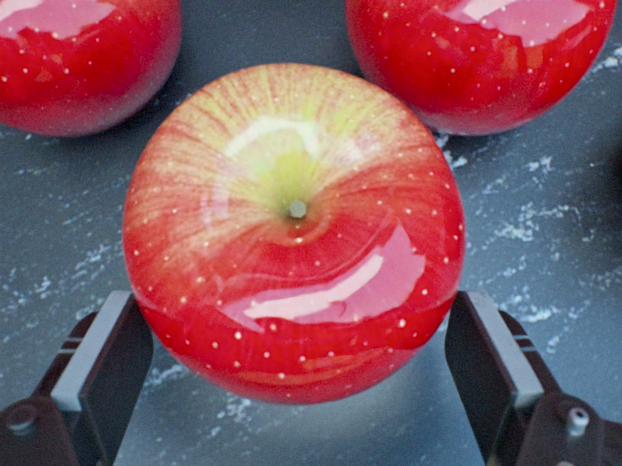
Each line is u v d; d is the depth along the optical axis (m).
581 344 0.148
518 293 0.153
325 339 0.081
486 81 0.115
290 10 0.187
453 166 0.167
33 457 0.065
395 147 0.094
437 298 0.088
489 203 0.163
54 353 0.147
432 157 0.098
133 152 0.168
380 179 0.090
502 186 0.165
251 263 0.084
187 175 0.088
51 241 0.158
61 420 0.072
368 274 0.082
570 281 0.154
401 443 0.139
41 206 0.162
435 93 0.125
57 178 0.165
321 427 0.141
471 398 0.100
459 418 0.142
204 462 0.138
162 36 0.136
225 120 0.092
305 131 0.093
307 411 0.142
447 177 0.098
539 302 0.152
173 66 0.157
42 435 0.069
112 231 0.159
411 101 0.134
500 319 0.100
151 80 0.144
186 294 0.084
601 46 0.117
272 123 0.092
